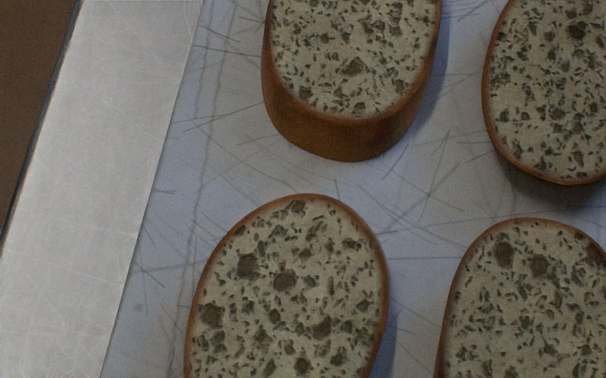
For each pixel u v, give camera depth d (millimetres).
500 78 482
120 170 498
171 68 516
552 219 473
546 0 496
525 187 479
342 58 485
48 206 492
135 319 458
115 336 455
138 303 460
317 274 451
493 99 478
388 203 476
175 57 518
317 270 451
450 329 442
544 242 456
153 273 465
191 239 470
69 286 479
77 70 516
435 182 479
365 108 477
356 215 461
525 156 469
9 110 1538
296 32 490
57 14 1592
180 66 517
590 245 455
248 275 450
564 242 456
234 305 446
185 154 484
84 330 472
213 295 447
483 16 508
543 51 487
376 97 479
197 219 473
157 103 510
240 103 492
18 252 484
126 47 520
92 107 509
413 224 472
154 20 525
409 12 493
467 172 481
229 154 484
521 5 495
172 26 524
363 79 481
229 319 444
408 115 482
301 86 480
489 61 484
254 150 484
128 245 486
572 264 452
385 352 453
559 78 482
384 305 446
